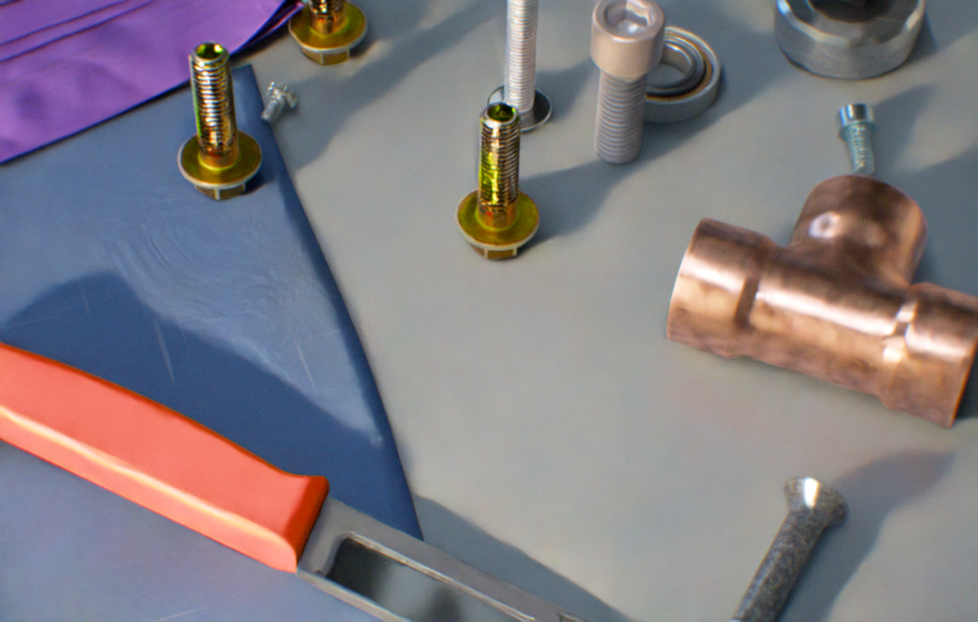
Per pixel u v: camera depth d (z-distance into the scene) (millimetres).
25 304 526
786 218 549
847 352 493
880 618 473
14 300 527
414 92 577
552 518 489
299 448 499
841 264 500
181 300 528
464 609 467
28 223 543
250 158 546
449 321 526
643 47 525
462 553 482
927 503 493
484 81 580
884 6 573
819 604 475
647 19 533
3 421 483
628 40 523
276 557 470
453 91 577
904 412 499
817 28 570
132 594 473
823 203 515
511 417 507
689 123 570
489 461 499
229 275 533
